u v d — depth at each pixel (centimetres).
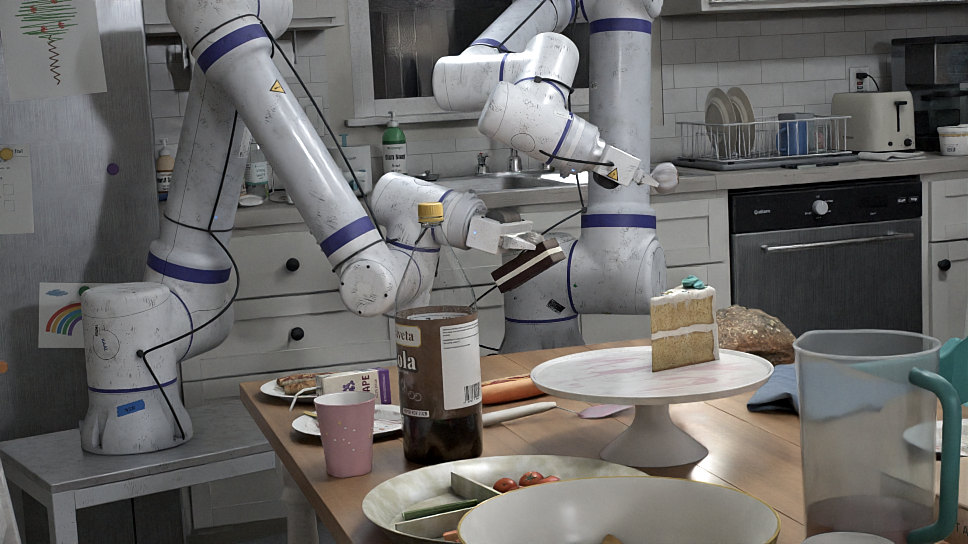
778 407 202.7
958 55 444.3
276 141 249.0
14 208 329.2
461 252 383.0
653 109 459.4
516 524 135.5
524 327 309.3
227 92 252.2
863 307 419.3
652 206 396.6
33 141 328.8
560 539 137.5
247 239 365.2
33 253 331.6
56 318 334.7
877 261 418.9
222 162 269.2
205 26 248.5
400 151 422.8
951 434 124.7
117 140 334.2
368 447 180.9
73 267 334.6
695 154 437.1
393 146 422.1
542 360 245.4
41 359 334.9
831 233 413.5
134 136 335.2
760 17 465.6
